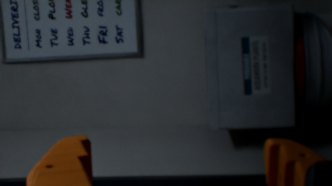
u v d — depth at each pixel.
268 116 1.960
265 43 1.928
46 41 2.426
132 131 2.372
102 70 2.423
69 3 2.381
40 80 2.475
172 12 2.333
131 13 2.348
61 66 2.449
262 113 1.962
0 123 2.541
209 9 2.000
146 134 2.316
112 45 2.385
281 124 1.957
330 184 0.094
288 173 0.135
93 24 2.381
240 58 1.949
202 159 1.978
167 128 2.376
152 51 2.375
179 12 2.329
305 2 2.245
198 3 2.310
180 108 2.400
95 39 2.391
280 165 0.141
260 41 1.930
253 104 1.963
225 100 1.976
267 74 1.941
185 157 2.012
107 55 2.392
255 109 1.964
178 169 1.902
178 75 2.376
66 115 2.485
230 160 1.948
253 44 1.935
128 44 2.373
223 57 1.957
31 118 2.513
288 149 0.140
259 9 1.917
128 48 2.376
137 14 2.341
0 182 1.927
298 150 0.139
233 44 1.946
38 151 2.207
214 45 1.957
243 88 1.961
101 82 2.434
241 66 1.952
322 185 0.094
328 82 1.926
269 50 1.930
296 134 2.168
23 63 2.473
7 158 2.152
